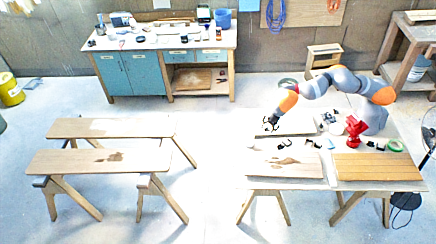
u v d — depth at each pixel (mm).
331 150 2283
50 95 4249
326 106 3705
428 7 3483
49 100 4167
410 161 2118
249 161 2213
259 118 2530
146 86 3754
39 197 3031
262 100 3866
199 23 3649
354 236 2537
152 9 3698
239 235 2610
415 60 3233
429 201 2718
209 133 3510
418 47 3121
